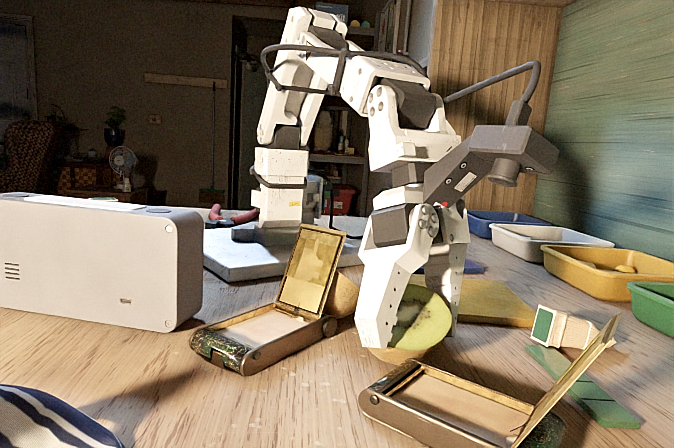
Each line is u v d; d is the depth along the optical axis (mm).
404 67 334
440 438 206
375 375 273
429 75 810
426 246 270
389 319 258
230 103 5095
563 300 444
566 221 761
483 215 837
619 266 530
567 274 496
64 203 314
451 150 279
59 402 192
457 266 308
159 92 4984
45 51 4819
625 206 629
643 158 602
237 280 427
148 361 271
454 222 300
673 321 357
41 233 314
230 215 785
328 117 5076
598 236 681
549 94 833
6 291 328
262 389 248
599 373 297
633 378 293
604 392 265
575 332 325
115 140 4834
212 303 370
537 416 190
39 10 4744
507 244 636
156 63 4928
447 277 302
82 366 260
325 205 571
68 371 254
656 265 518
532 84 255
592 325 327
